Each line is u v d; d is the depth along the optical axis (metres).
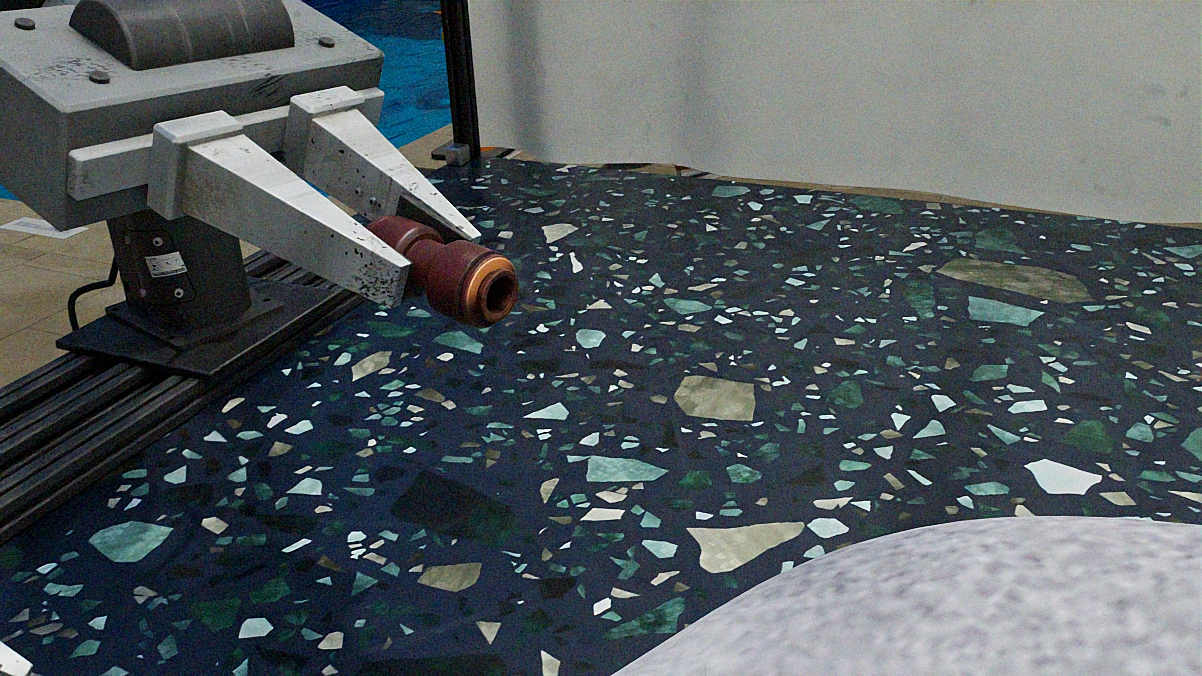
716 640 0.243
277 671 0.449
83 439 0.585
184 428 0.630
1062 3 0.839
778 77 0.961
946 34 0.896
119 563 0.518
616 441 0.602
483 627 0.469
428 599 0.487
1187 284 0.764
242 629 0.473
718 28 0.964
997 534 0.243
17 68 0.327
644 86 1.028
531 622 0.471
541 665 0.447
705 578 0.493
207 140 0.347
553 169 1.054
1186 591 0.210
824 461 0.577
